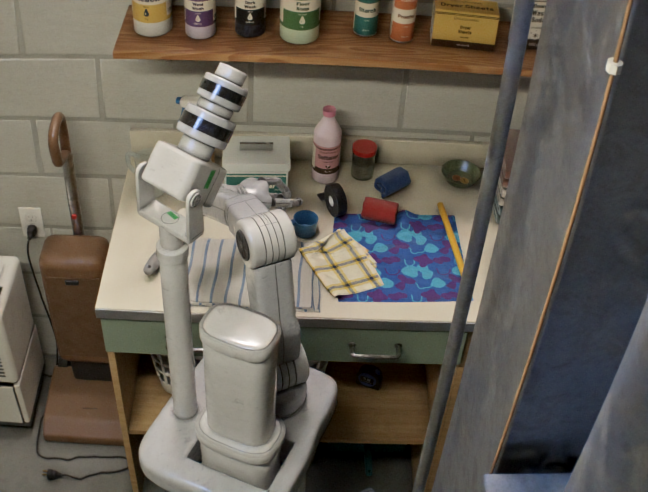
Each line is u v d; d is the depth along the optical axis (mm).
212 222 2391
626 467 394
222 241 2332
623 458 394
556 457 998
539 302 867
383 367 2756
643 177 734
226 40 2169
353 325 2184
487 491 959
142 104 2495
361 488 2870
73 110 2507
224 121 1563
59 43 2363
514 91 906
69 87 2456
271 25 2229
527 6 840
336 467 2924
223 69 1567
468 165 2582
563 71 806
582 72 750
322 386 2075
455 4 2152
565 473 978
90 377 3011
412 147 2565
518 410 938
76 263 2617
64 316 2754
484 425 1078
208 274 2245
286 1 2099
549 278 836
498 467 1009
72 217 2650
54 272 2629
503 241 1028
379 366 2758
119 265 2261
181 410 1965
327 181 2516
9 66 2406
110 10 2301
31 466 2853
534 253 893
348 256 2308
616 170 729
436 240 2380
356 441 2568
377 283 2254
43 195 2710
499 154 957
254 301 1846
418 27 2258
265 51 2139
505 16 2308
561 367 893
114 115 2518
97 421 2921
